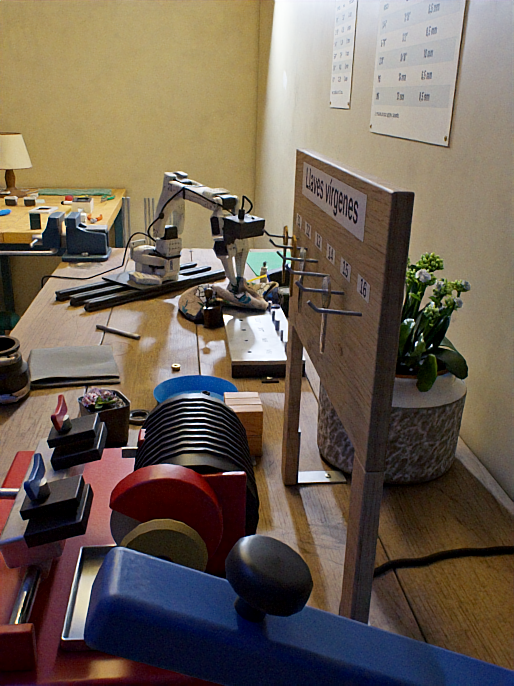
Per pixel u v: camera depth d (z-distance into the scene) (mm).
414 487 790
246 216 1269
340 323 498
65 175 3300
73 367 1087
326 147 1743
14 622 480
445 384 774
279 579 291
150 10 3088
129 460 752
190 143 3310
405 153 1132
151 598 290
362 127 1398
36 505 502
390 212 378
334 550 675
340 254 495
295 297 693
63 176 3300
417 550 679
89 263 1780
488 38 824
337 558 664
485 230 838
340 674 307
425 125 1035
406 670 325
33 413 943
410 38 1098
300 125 2116
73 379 1045
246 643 295
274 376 1083
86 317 1352
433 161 1008
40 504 502
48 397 993
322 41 1779
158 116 3251
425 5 1030
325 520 723
